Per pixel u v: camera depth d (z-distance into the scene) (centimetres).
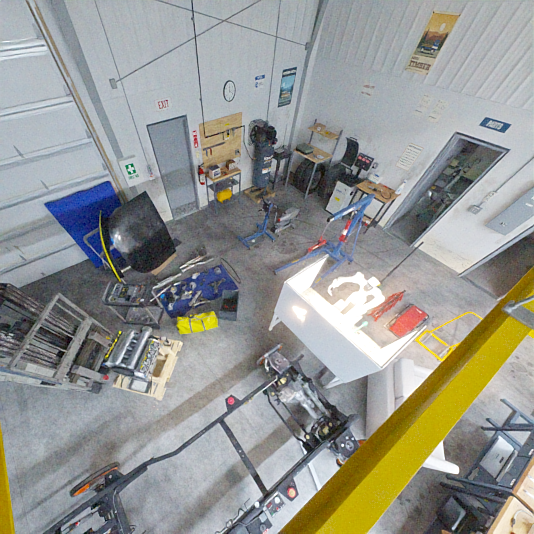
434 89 356.3
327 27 426.7
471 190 380.8
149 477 289.4
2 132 293.9
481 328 94.4
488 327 94.7
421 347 380.6
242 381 353.1
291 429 295.4
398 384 275.4
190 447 306.6
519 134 313.3
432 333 383.4
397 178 459.8
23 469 295.1
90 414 329.7
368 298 435.2
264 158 519.3
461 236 423.4
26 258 423.4
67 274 474.9
